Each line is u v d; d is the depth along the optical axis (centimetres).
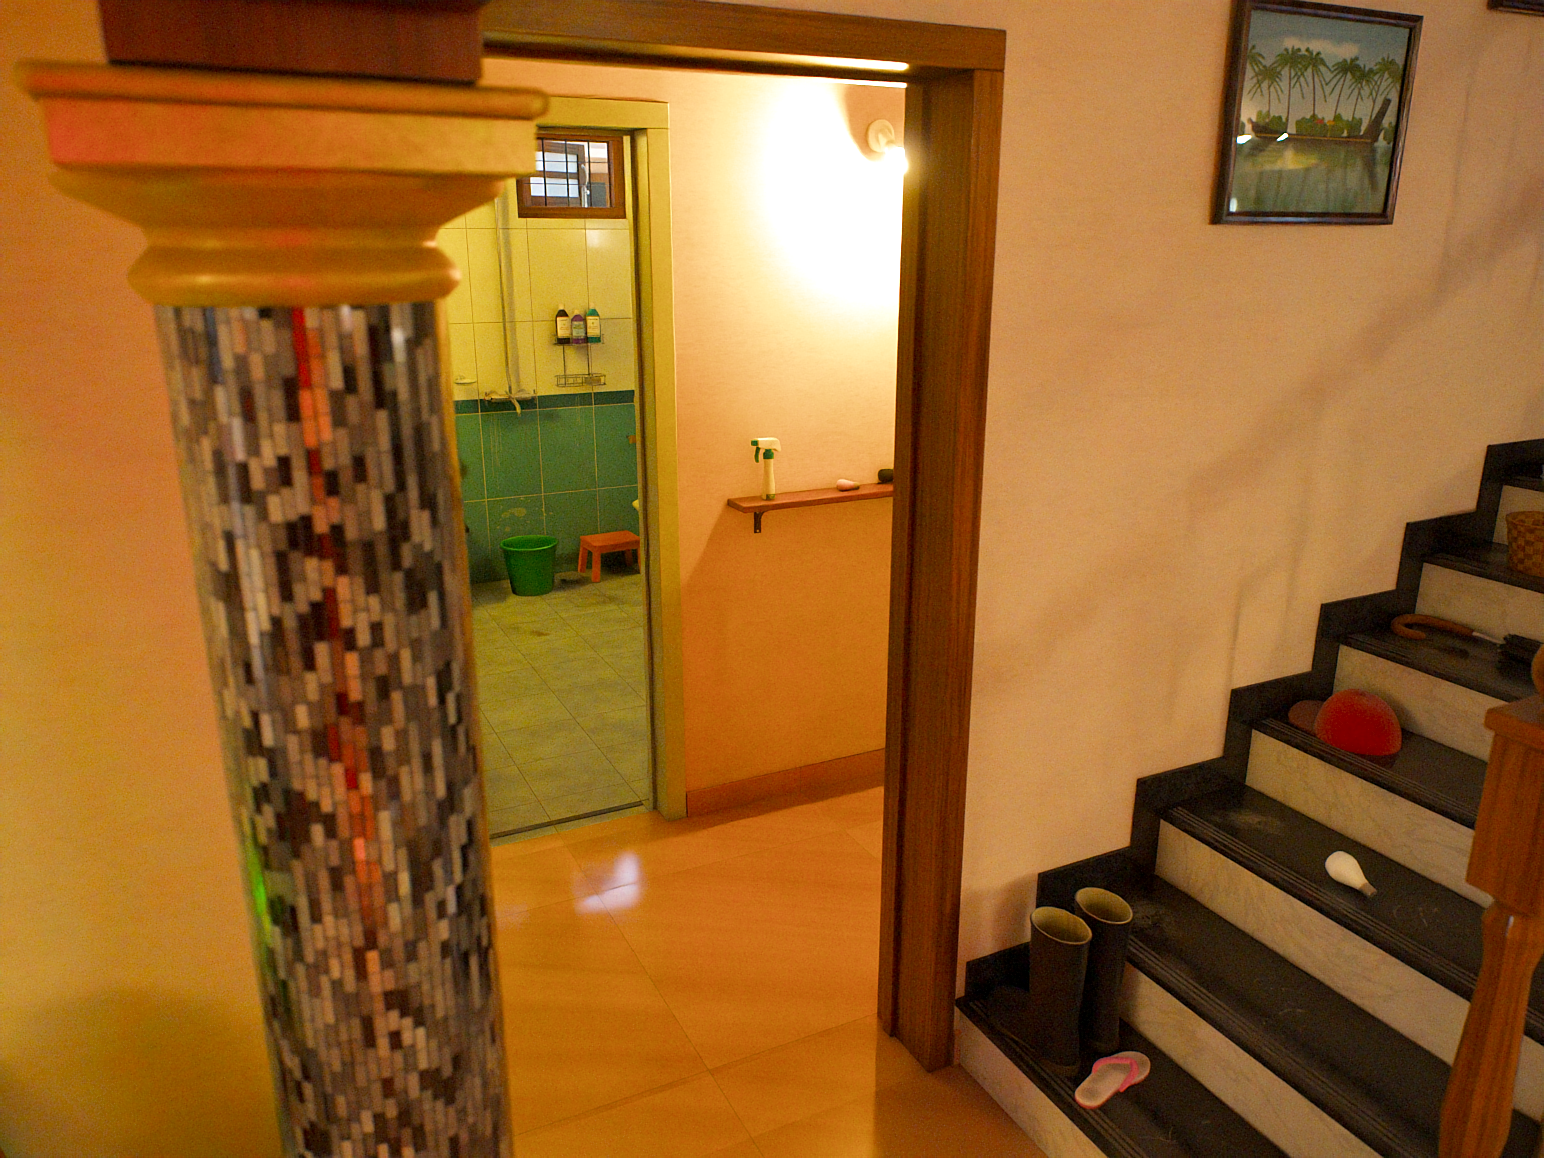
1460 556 281.6
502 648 511.7
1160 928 247.8
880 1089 248.6
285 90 85.0
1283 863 241.1
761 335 333.7
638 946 298.3
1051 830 252.0
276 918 116.1
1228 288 234.0
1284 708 275.5
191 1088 179.6
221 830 171.4
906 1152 231.5
